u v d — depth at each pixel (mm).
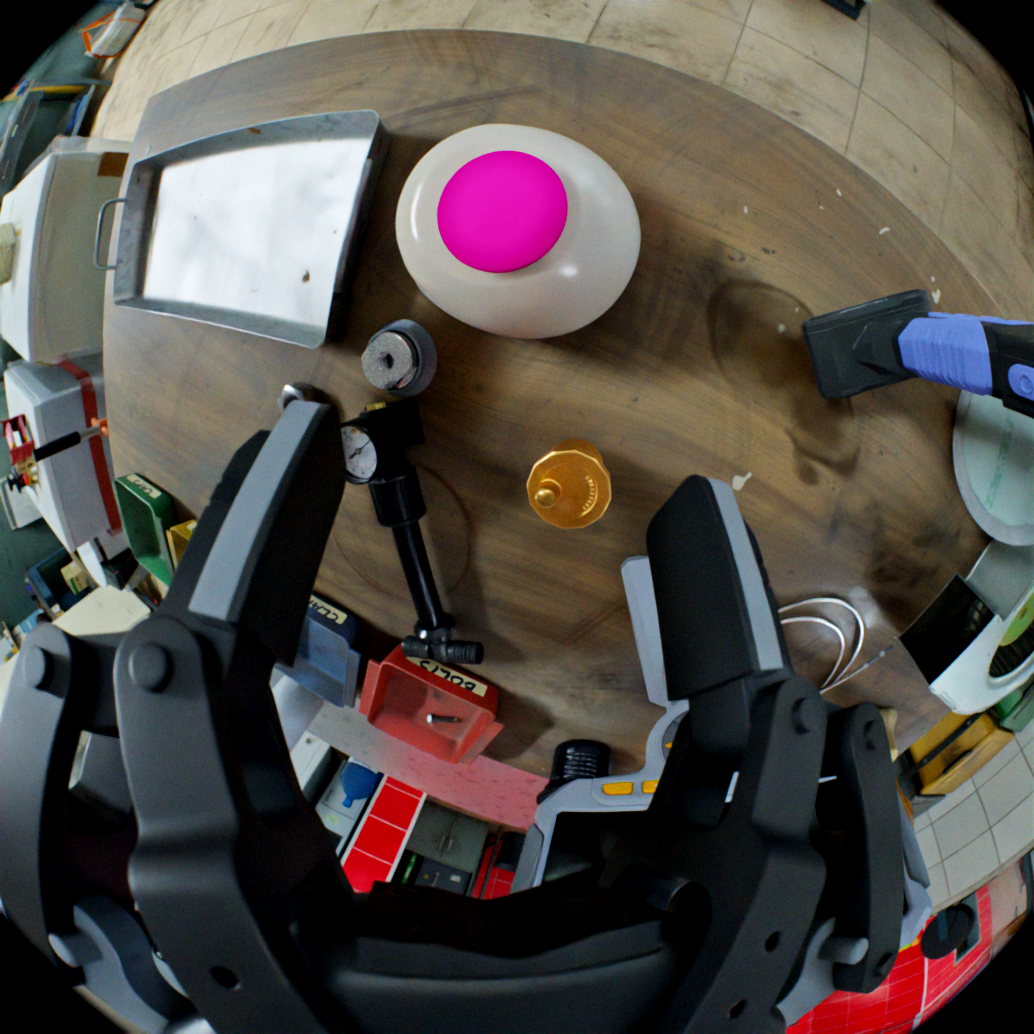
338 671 434
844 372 170
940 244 125
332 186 204
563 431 254
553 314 175
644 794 138
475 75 157
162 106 165
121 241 222
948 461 185
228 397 304
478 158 130
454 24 595
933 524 207
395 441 241
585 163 134
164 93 156
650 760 155
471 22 588
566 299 168
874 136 480
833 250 160
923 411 180
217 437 327
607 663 332
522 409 254
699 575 61
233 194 214
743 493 242
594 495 206
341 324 243
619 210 146
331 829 2022
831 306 176
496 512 291
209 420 321
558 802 148
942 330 96
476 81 159
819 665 286
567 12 533
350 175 199
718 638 53
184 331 284
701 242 184
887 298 145
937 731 738
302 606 54
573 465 201
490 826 2567
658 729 170
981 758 531
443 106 171
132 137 805
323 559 357
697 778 50
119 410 359
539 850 125
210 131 186
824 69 419
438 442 277
